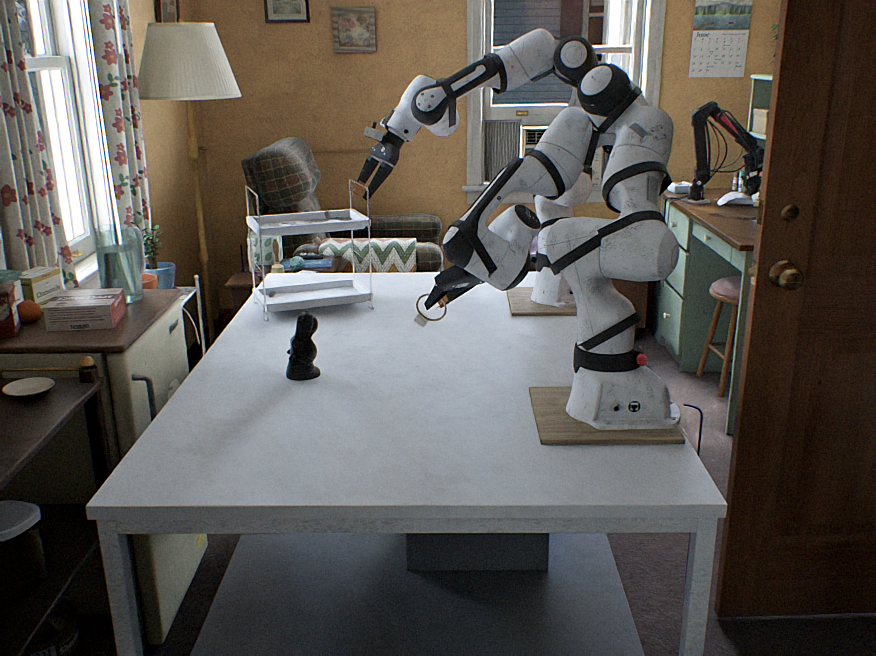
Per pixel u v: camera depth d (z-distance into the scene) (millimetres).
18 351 1943
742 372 2129
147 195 3401
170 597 2263
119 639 1557
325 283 2631
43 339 1984
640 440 1656
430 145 4592
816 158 1947
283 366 2081
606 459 1601
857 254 2024
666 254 1585
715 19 4374
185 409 1841
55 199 2564
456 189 4668
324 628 1971
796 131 1926
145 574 2135
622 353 1690
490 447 1654
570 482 1519
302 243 3996
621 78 1711
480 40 4411
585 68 2306
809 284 2043
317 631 1961
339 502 1461
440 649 1898
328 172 4637
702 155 3928
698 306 4004
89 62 3061
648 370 1738
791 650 2233
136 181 3196
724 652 2228
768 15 4387
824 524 2259
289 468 1580
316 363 2098
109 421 2002
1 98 2193
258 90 4499
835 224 1999
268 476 1552
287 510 1456
